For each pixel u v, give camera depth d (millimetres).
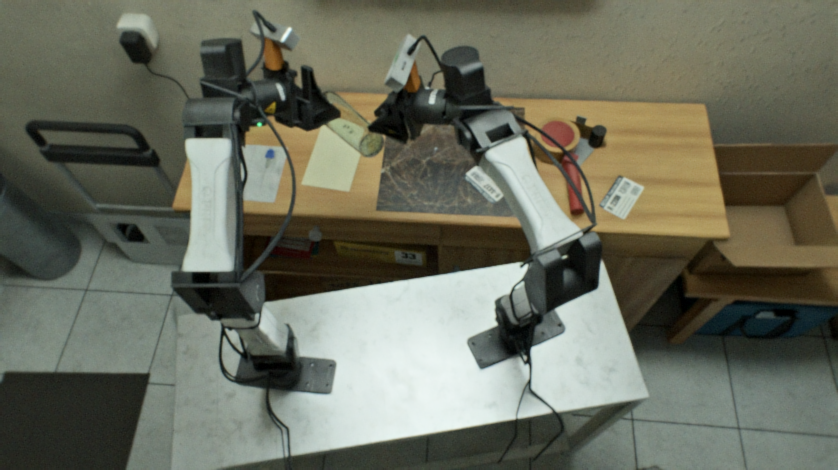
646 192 1315
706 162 1346
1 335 2078
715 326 1894
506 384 1165
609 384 1157
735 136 1539
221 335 934
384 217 1312
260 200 1345
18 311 2119
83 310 2110
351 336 1225
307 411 1156
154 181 1979
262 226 1430
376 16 1287
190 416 1161
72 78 1554
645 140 1382
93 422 1917
